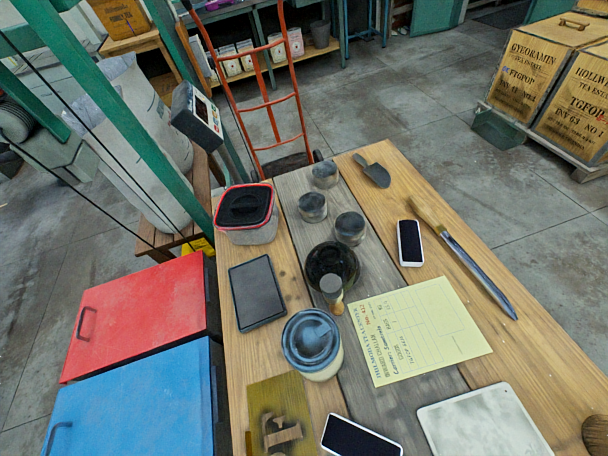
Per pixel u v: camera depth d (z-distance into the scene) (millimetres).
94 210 2123
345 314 505
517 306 465
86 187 2345
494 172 1688
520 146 1790
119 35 2360
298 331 401
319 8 3037
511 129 1813
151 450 562
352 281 501
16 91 594
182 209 1201
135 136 638
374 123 2227
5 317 1616
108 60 1292
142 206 1087
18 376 1370
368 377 436
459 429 375
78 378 703
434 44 2966
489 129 1938
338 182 729
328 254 509
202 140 869
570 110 1471
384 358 447
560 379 395
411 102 2330
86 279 1695
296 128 2375
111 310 790
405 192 667
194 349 678
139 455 560
